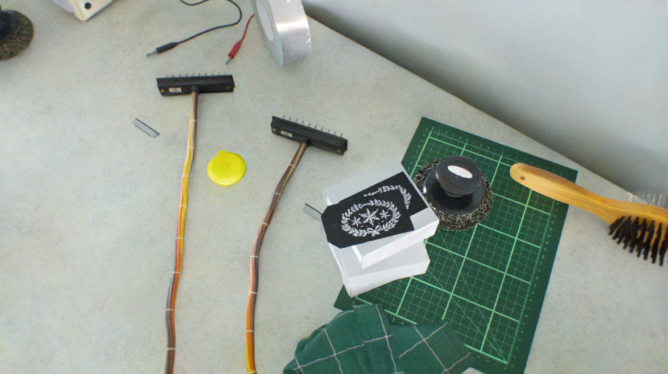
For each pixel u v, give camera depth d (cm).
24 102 74.2
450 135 70.2
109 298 59.7
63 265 61.7
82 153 69.7
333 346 54.4
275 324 58.0
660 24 51.8
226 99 74.1
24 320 58.4
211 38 80.1
